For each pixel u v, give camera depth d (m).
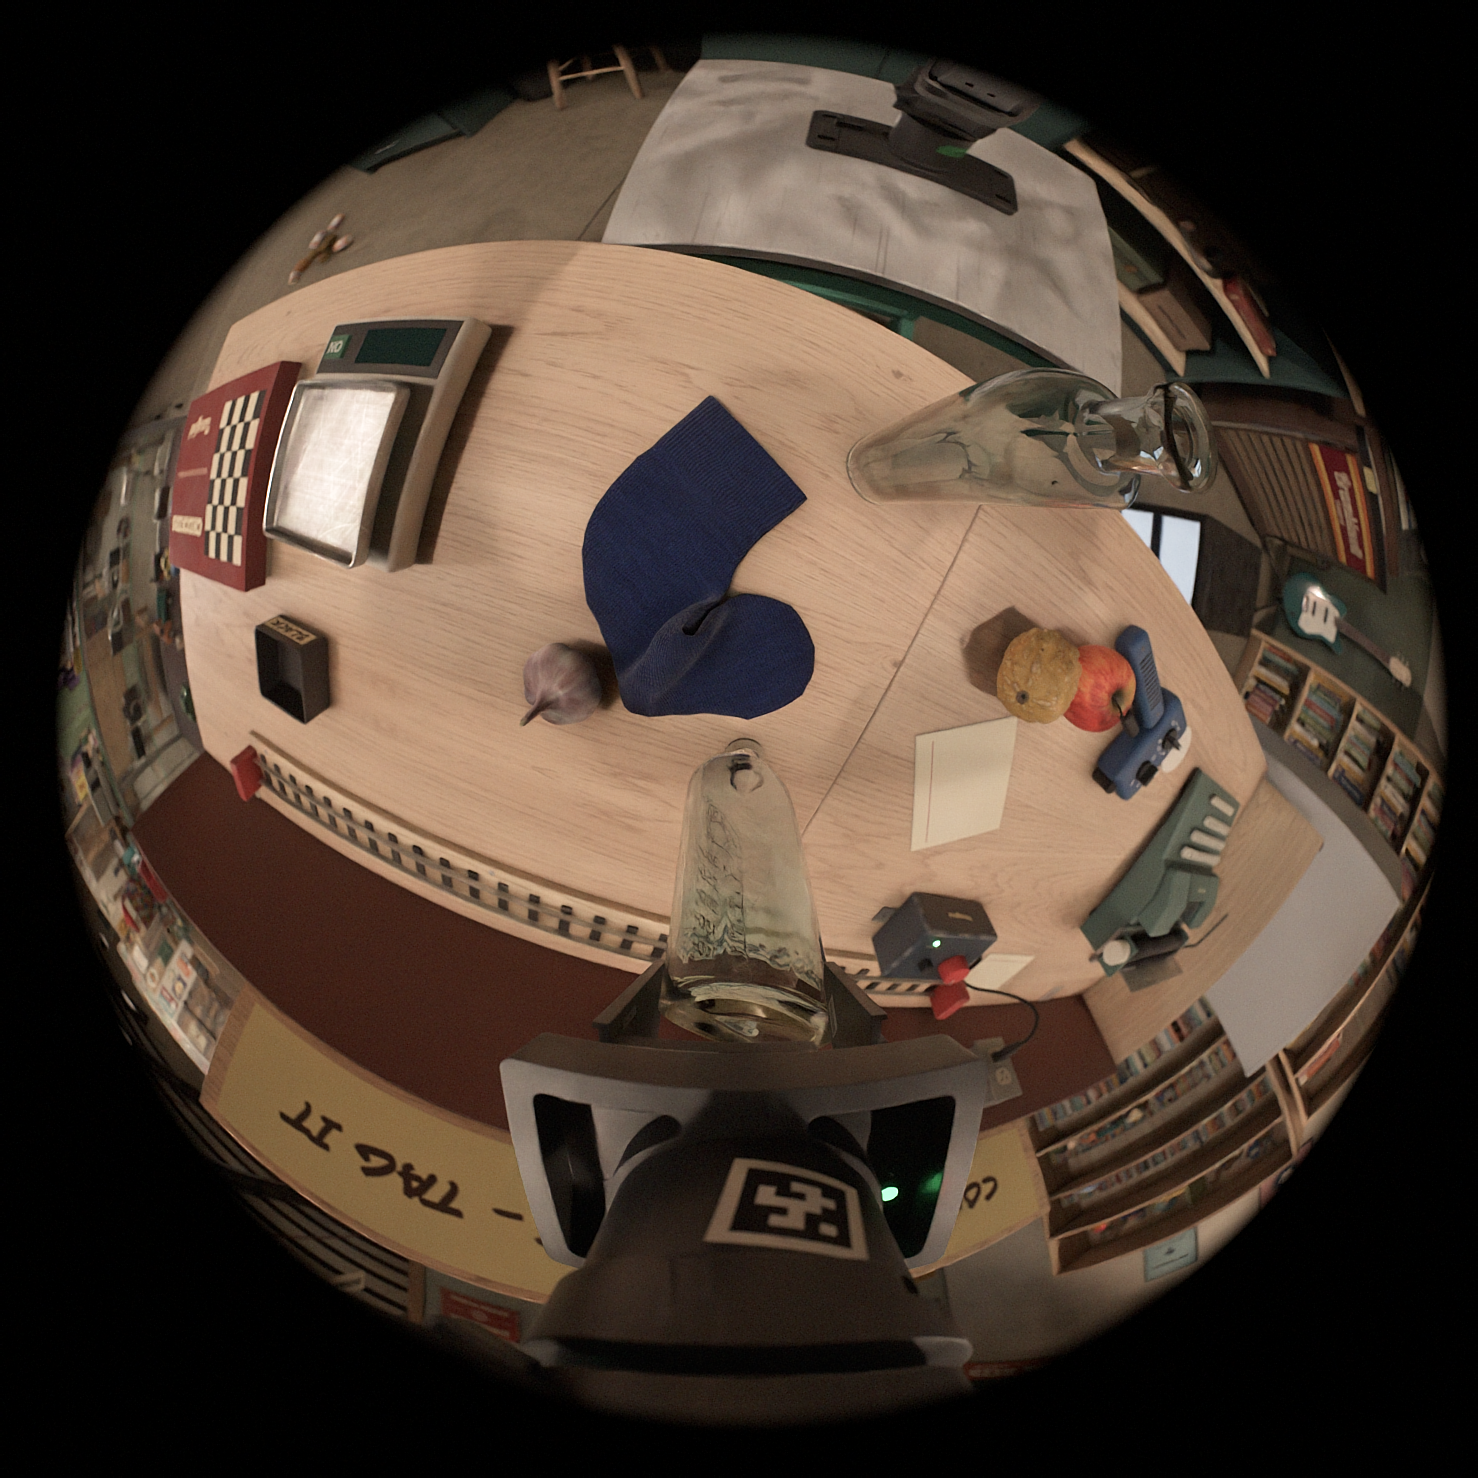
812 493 0.244
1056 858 0.423
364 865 0.390
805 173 0.121
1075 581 0.271
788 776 0.343
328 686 0.275
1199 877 0.394
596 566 0.252
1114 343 0.173
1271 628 1.050
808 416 0.220
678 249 0.169
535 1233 0.158
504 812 0.350
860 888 0.413
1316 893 0.273
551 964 0.440
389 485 0.183
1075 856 0.427
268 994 0.181
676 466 0.226
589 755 0.326
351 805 0.330
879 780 0.349
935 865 0.405
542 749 0.321
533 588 0.262
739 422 0.221
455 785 0.335
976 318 0.194
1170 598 0.273
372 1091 0.195
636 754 0.327
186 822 0.202
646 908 0.414
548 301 0.164
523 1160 0.051
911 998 0.555
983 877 0.423
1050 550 0.260
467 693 0.295
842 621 0.285
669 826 0.362
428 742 0.313
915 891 0.423
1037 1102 0.430
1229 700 0.333
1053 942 0.529
